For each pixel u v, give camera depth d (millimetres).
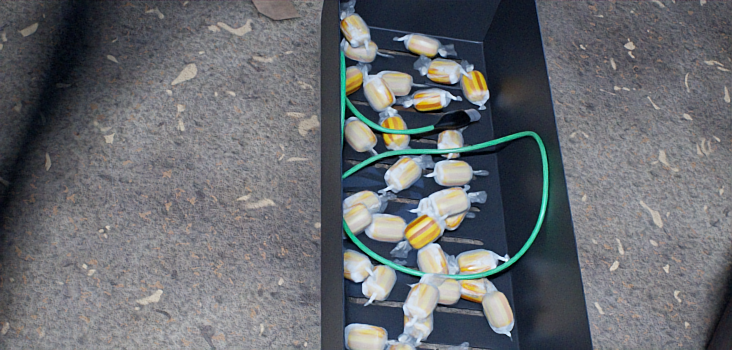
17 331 801
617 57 1089
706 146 1039
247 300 852
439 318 869
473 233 924
